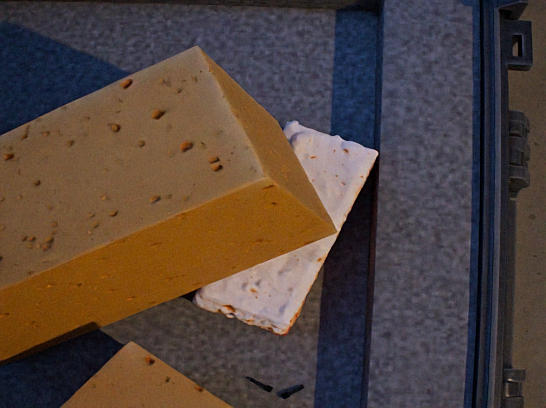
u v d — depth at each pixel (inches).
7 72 20.40
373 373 17.94
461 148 18.84
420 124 18.93
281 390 19.03
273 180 14.12
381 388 17.88
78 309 16.66
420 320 18.14
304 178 17.24
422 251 18.41
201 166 14.14
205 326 19.30
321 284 19.47
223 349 19.20
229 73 20.39
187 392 15.93
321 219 16.40
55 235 14.50
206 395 15.87
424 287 18.27
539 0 22.81
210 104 14.41
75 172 14.73
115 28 20.61
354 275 19.51
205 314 19.35
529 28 19.10
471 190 18.66
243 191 13.99
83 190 14.59
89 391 16.14
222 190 13.93
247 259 17.10
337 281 19.49
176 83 14.69
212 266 16.83
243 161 13.97
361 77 20.38
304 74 20.39
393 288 18.27
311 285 19.33
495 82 18.75
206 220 14.61
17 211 14.83
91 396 16.09
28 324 16.58
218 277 17.55
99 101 15.00
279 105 20.25
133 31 20.59
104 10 20.70
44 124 15.17
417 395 17.85
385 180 18.70
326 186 18.23
